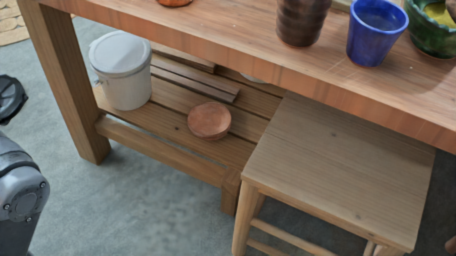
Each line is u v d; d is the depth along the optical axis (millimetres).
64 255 1163
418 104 519
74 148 1387
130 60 1099
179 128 1182
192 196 1286
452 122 502
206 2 638
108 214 1245
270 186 810
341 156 852
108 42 1142
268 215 1249
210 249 1184
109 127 1210
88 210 1251
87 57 1651
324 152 858
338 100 554
